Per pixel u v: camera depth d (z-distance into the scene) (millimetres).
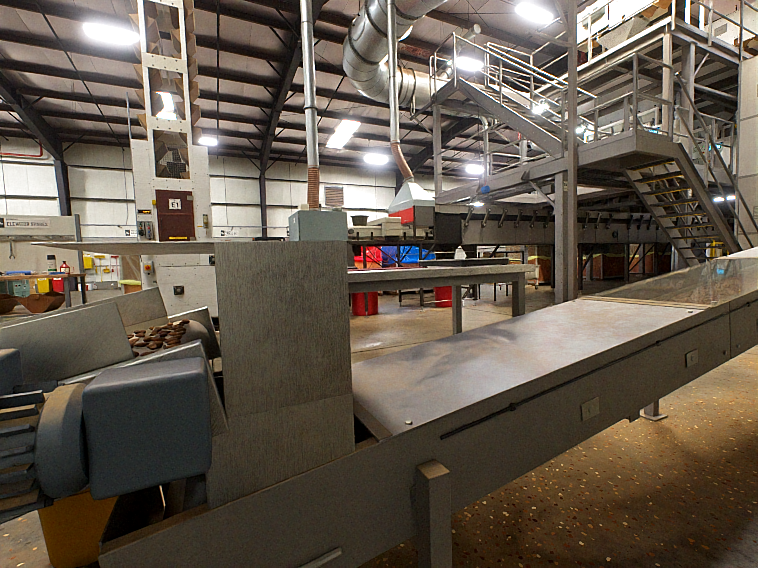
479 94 7558
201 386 418
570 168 5581
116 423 381
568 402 892
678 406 2019
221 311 538
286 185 21452
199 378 416
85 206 17323
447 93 8458
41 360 455
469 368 944
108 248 568
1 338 438
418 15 6533
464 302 7218
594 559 1025
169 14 4935
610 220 8233
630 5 7789
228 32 11152
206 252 836
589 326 1158
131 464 389
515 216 7127
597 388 940
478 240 6613
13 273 3504
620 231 8493
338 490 629
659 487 1329
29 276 3248
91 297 12287
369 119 17428
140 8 4312
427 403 778
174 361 461
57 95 13535
